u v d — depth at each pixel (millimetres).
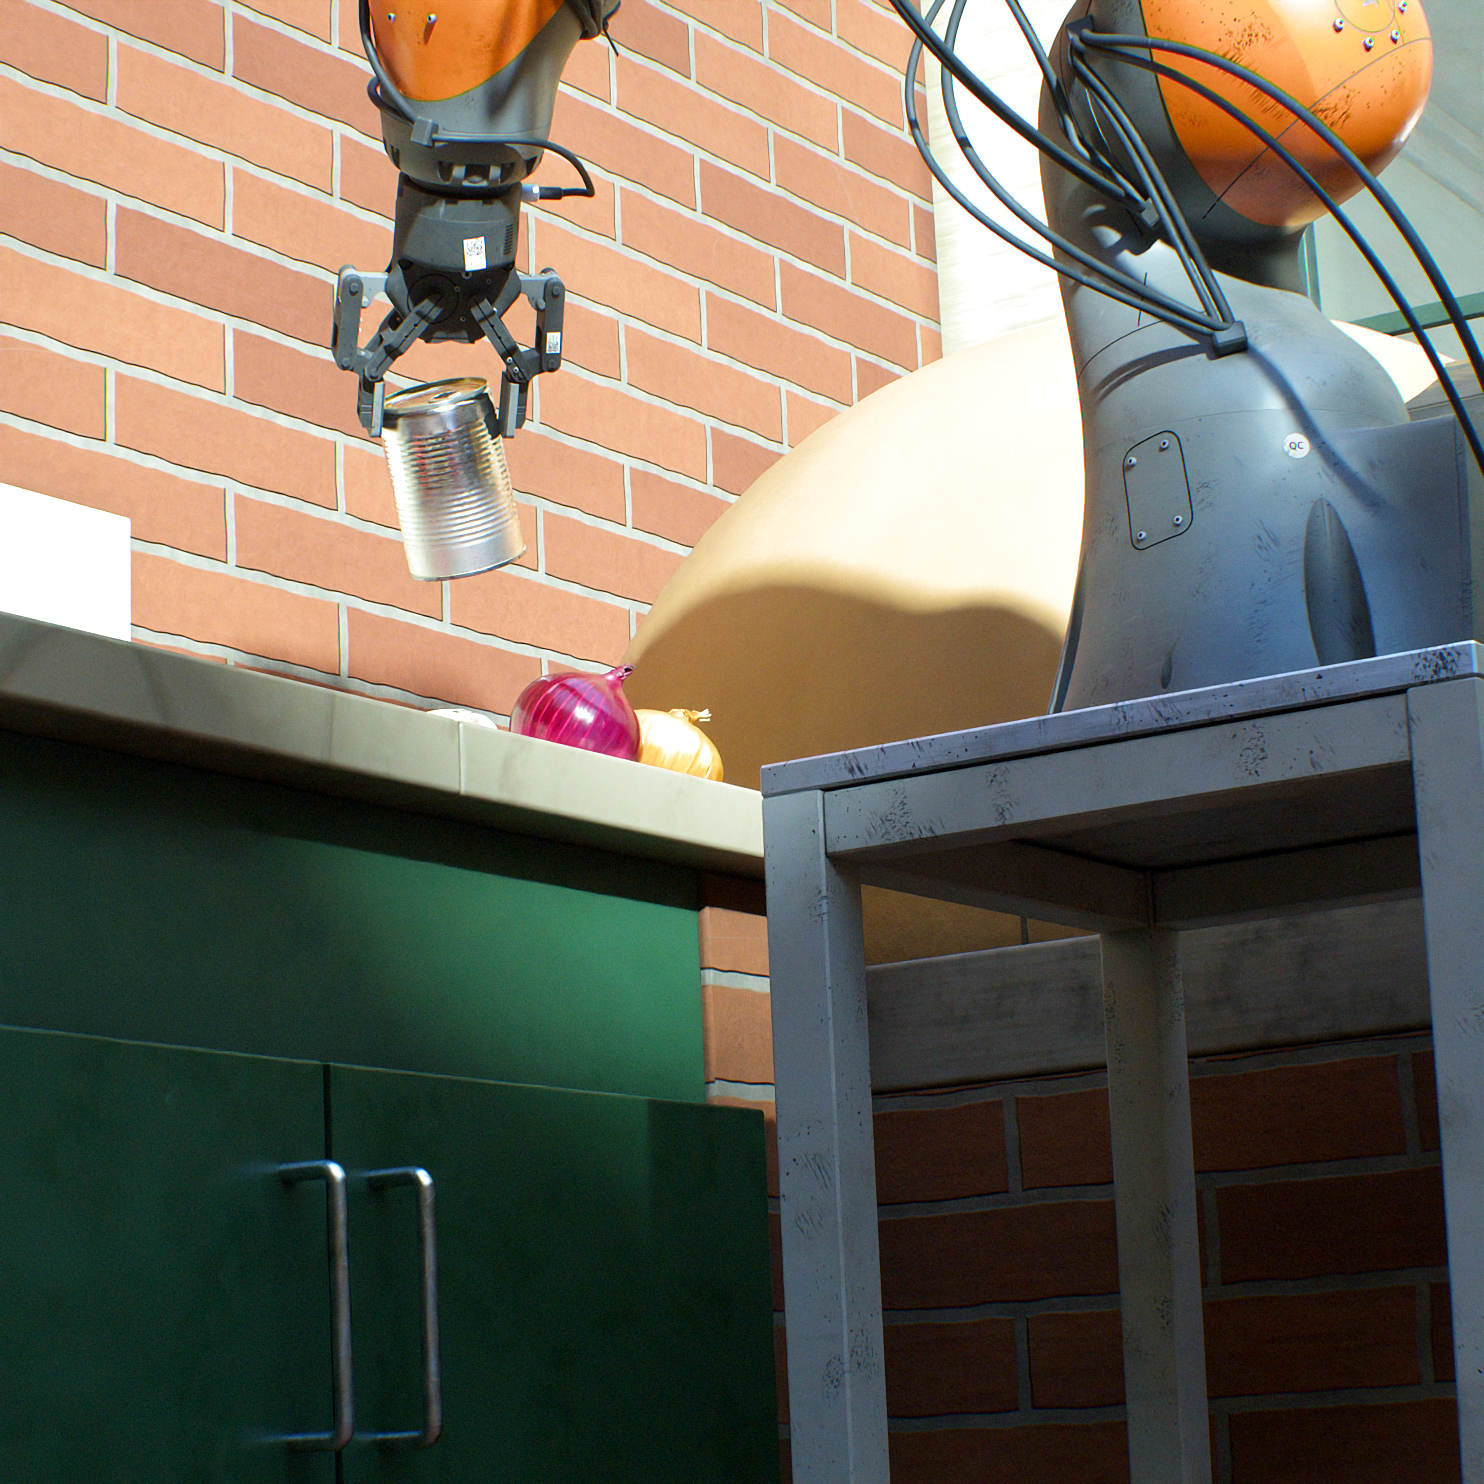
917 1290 2138
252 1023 1710
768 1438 1979
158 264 2610
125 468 2548
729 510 2613
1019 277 3566
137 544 2547
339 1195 1649
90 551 2483
